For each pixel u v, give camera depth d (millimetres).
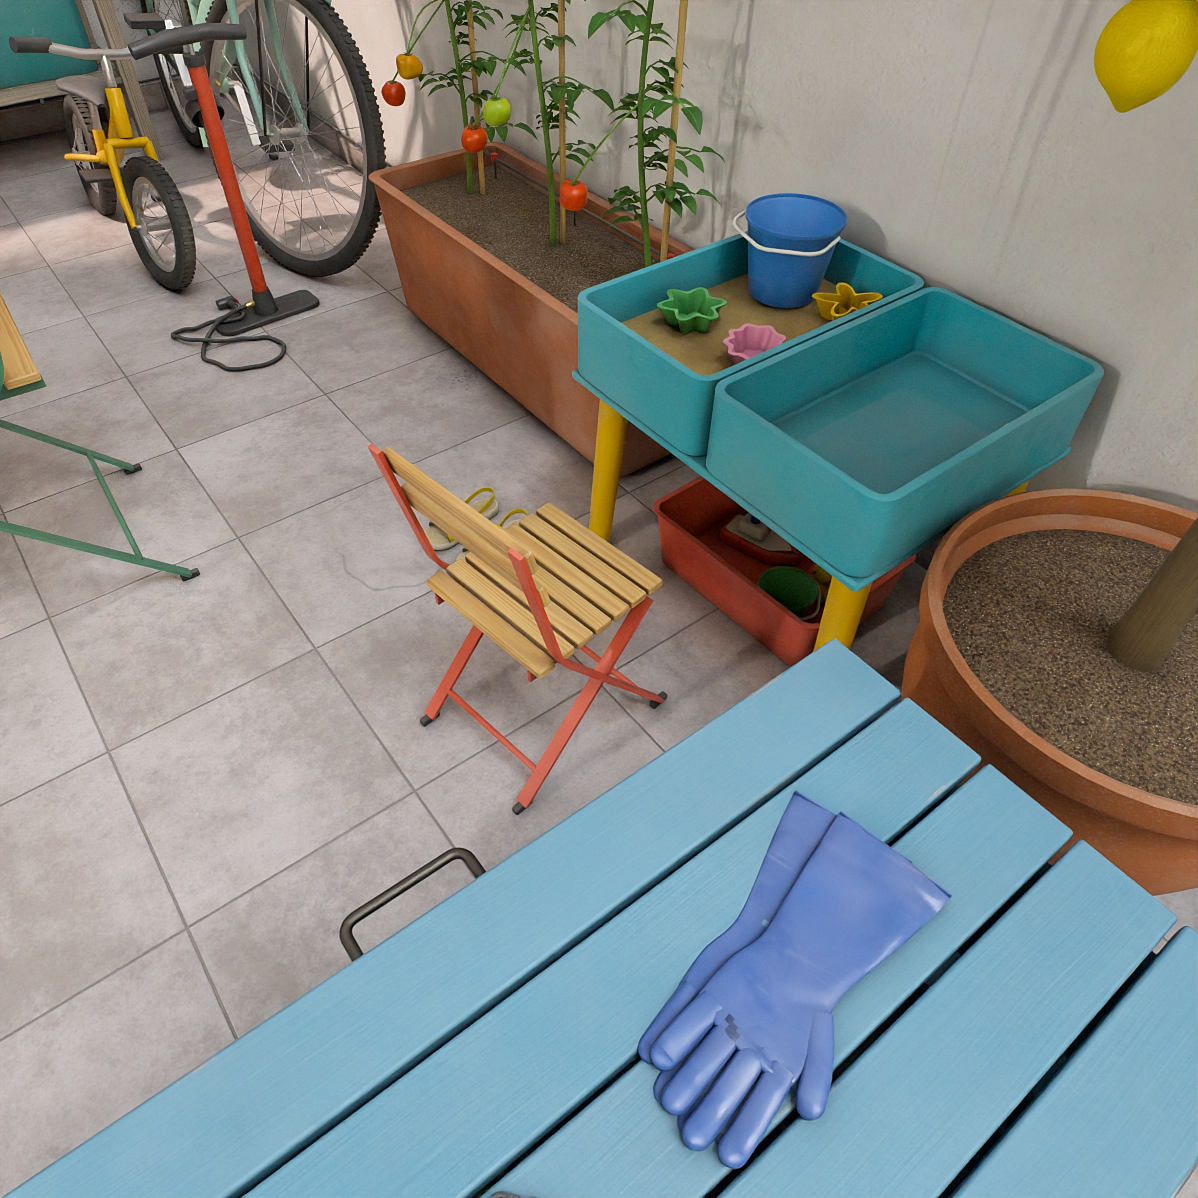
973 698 906
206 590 1537
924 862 706
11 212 2580
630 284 1305
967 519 1079
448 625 1486
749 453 1091
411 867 1187
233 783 1273
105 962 1096
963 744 784
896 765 769
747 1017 611
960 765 769
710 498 1601
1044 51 1067
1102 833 894
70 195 2662
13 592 1529
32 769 1286
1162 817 819
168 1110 580
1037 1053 609
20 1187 550
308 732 1335
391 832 1222
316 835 1218
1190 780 879
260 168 2816
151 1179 554
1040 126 1109
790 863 699
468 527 961
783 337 1248
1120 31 529
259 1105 583
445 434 1853
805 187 1444
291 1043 609
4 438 1830
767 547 1572
